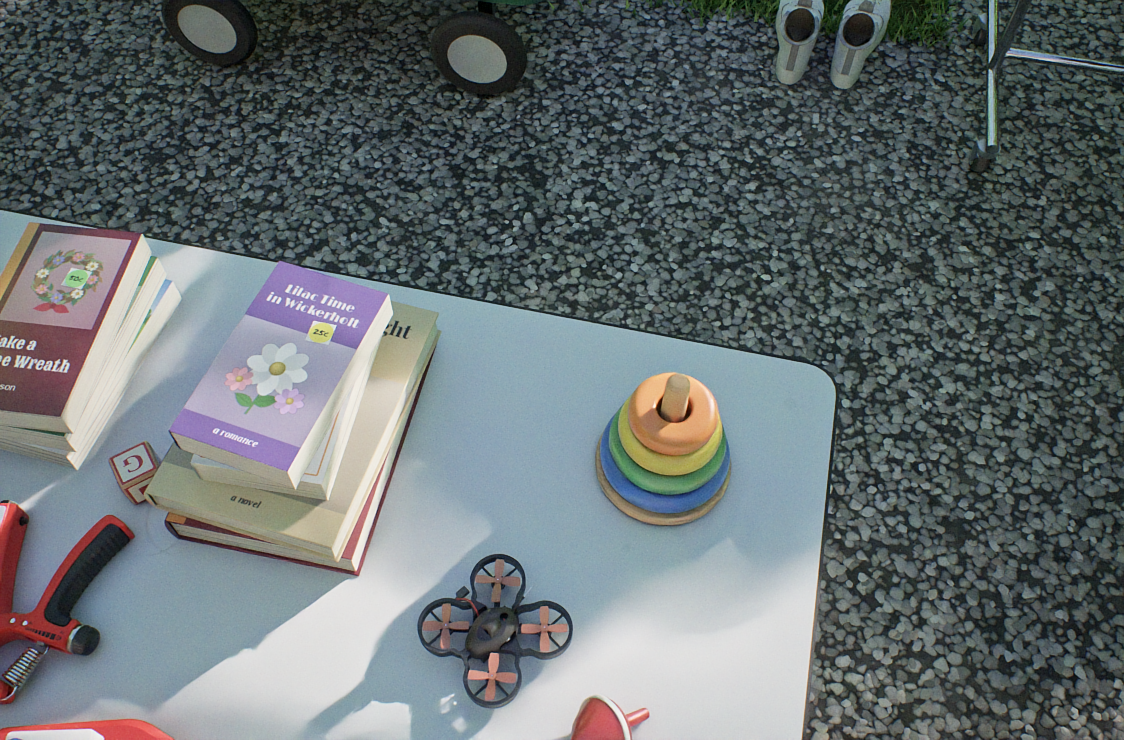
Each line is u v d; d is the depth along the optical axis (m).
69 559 0.802
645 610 0.807
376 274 1.924
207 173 2.061
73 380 0.825
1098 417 1.762
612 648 0.791
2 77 2.211
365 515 0.811
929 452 1.724
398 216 2.002
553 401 0.910
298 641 0.793
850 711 1.492
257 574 0.822
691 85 2.204
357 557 0.818
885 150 2.102
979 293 1.905
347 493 0.789
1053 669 1.528
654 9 2.339
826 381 0.923
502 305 0.967
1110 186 2.051
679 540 0.839
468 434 0.892
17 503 0.841
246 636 0.795
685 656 0.787
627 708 0.766
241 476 0.777
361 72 2.223
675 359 0.935
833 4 2.351
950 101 2.181
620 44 2.275
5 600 0.795
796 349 1.836
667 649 0.790
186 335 0.947
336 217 2.000
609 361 0.933
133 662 0.783
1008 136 2.125
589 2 2.350
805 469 0.875
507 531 0.843
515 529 0.844
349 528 0.803
